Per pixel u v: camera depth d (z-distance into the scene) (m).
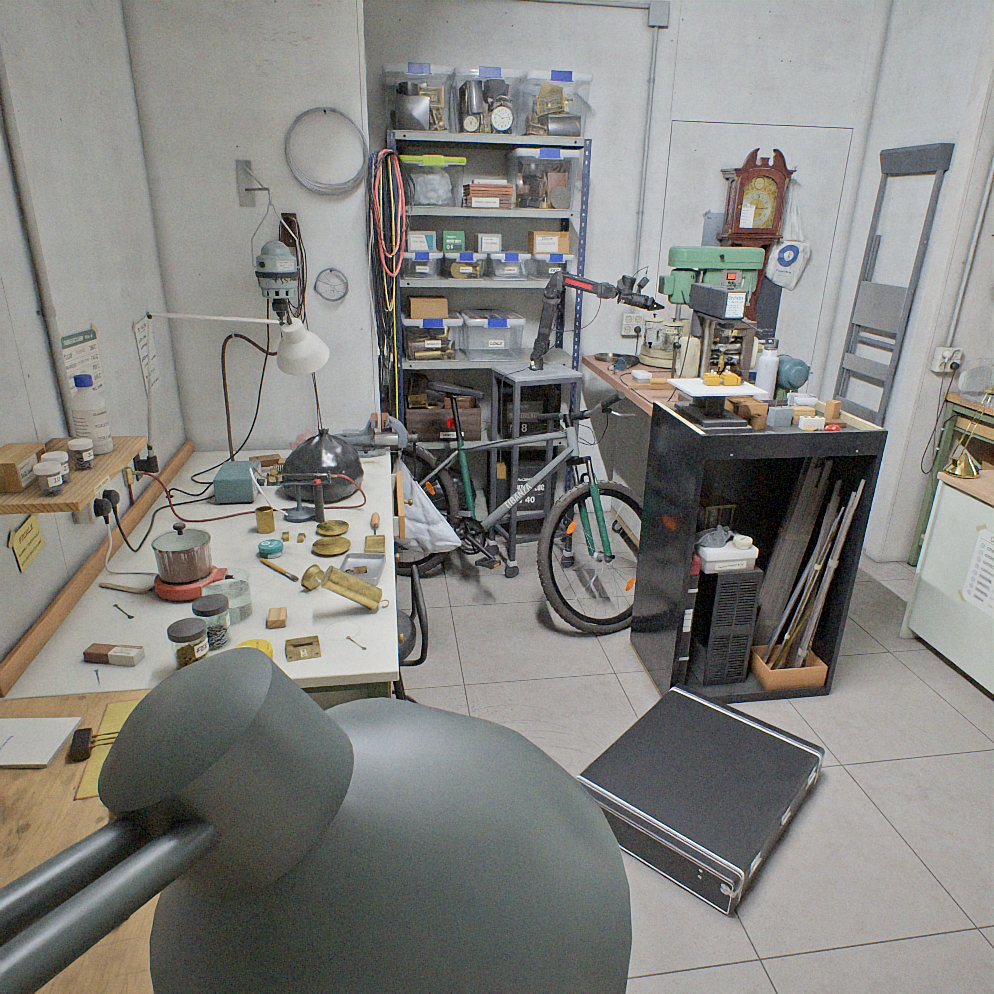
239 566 1.712
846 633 3.196
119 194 1.951
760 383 2.782
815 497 2.672
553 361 3.640
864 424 2.472
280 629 1.460
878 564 3.844
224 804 0.136
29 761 1.062
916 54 3.491
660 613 2.705
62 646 1.388
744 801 2.105
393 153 2.219
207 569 1.573
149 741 0.140
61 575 1.525
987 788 2.337
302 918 0.141
